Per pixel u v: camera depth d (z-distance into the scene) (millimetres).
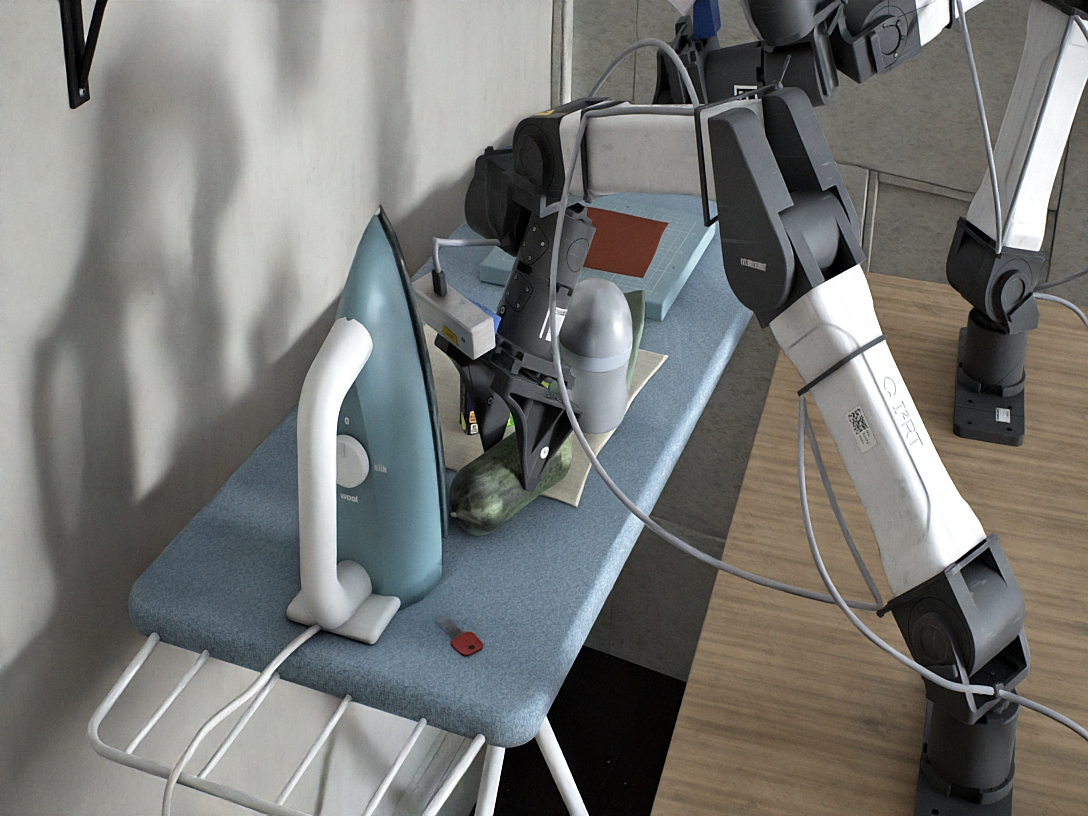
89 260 1388
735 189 1218
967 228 1667
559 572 1442
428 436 1372
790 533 1519
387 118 1910
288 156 1695
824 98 1480
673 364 1742
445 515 1411
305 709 1949
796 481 1589
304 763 1270
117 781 1564
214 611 1383
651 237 1941
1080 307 1900
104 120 1377
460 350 1463
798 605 1432
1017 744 1297
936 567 1188
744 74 1482
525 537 1482
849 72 1483
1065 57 1583
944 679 1182
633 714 2745
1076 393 1741
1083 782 1265
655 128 1293
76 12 1309
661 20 2397
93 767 1519
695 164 1266
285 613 1383
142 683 1580
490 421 1513
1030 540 1522
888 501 1214
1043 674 1368
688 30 1508
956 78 2237
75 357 1390
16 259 1294
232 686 1760
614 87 2468
